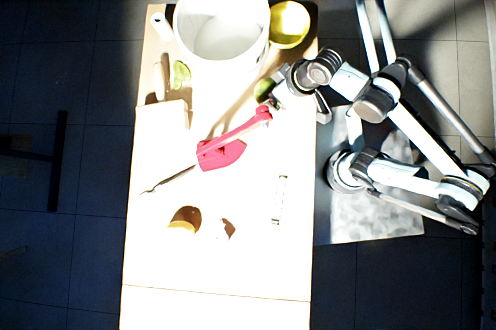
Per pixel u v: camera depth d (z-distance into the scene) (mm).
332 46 400
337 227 891
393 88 378
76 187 1635
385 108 381
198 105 772
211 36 701
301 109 744
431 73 1502
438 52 1510
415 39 1528
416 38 1528
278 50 766
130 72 1672
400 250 1432
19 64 1755
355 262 1447
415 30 1533
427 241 1423
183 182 755
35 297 1595
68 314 1566
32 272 1611
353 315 1423
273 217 720
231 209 736
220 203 740
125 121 1644
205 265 729
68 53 1727
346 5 1585
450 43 1508
